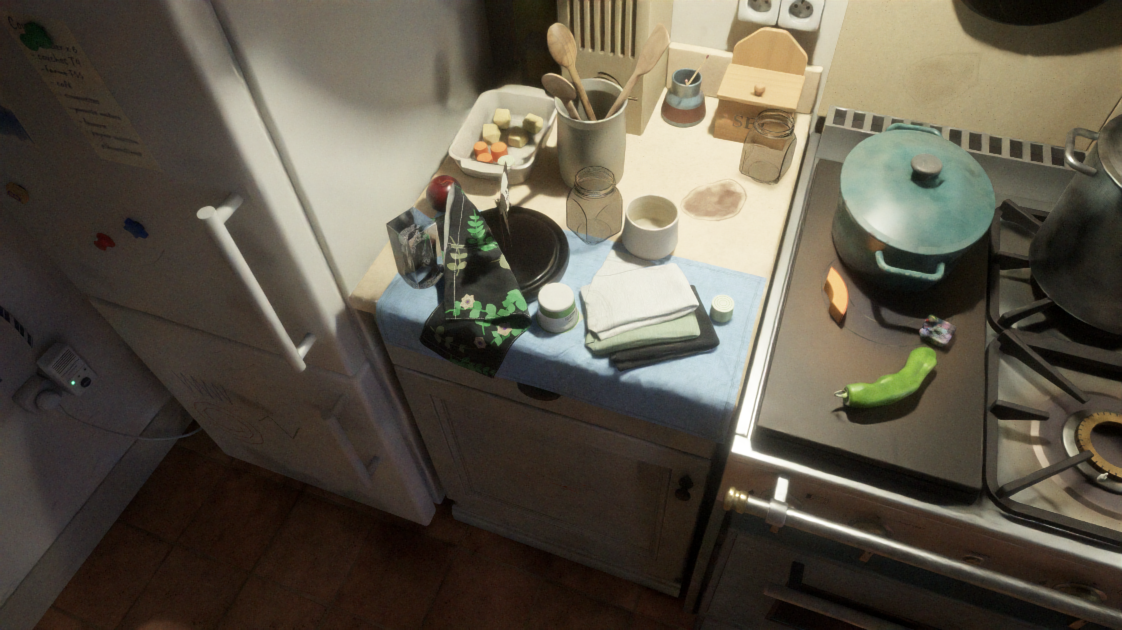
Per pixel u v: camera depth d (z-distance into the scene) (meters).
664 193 1.210
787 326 1.029
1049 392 1.002
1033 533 0.873
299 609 1.697
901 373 0.937
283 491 1.879
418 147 1.242
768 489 0.996
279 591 1.723
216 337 1.319
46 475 1.637
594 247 1.139
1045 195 1.216
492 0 1.394
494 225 1.149
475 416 1.335
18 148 1.027
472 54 1.345
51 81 0.871
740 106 1.225
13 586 1.628
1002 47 1.119
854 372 0.978
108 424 1.765
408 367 1.252
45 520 1.664
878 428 0.926
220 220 0.894
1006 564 0.929
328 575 1.742
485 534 1.791
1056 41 1.086
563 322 1.026
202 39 0.755
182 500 1.875
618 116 1.106
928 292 1.058
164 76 0.790
